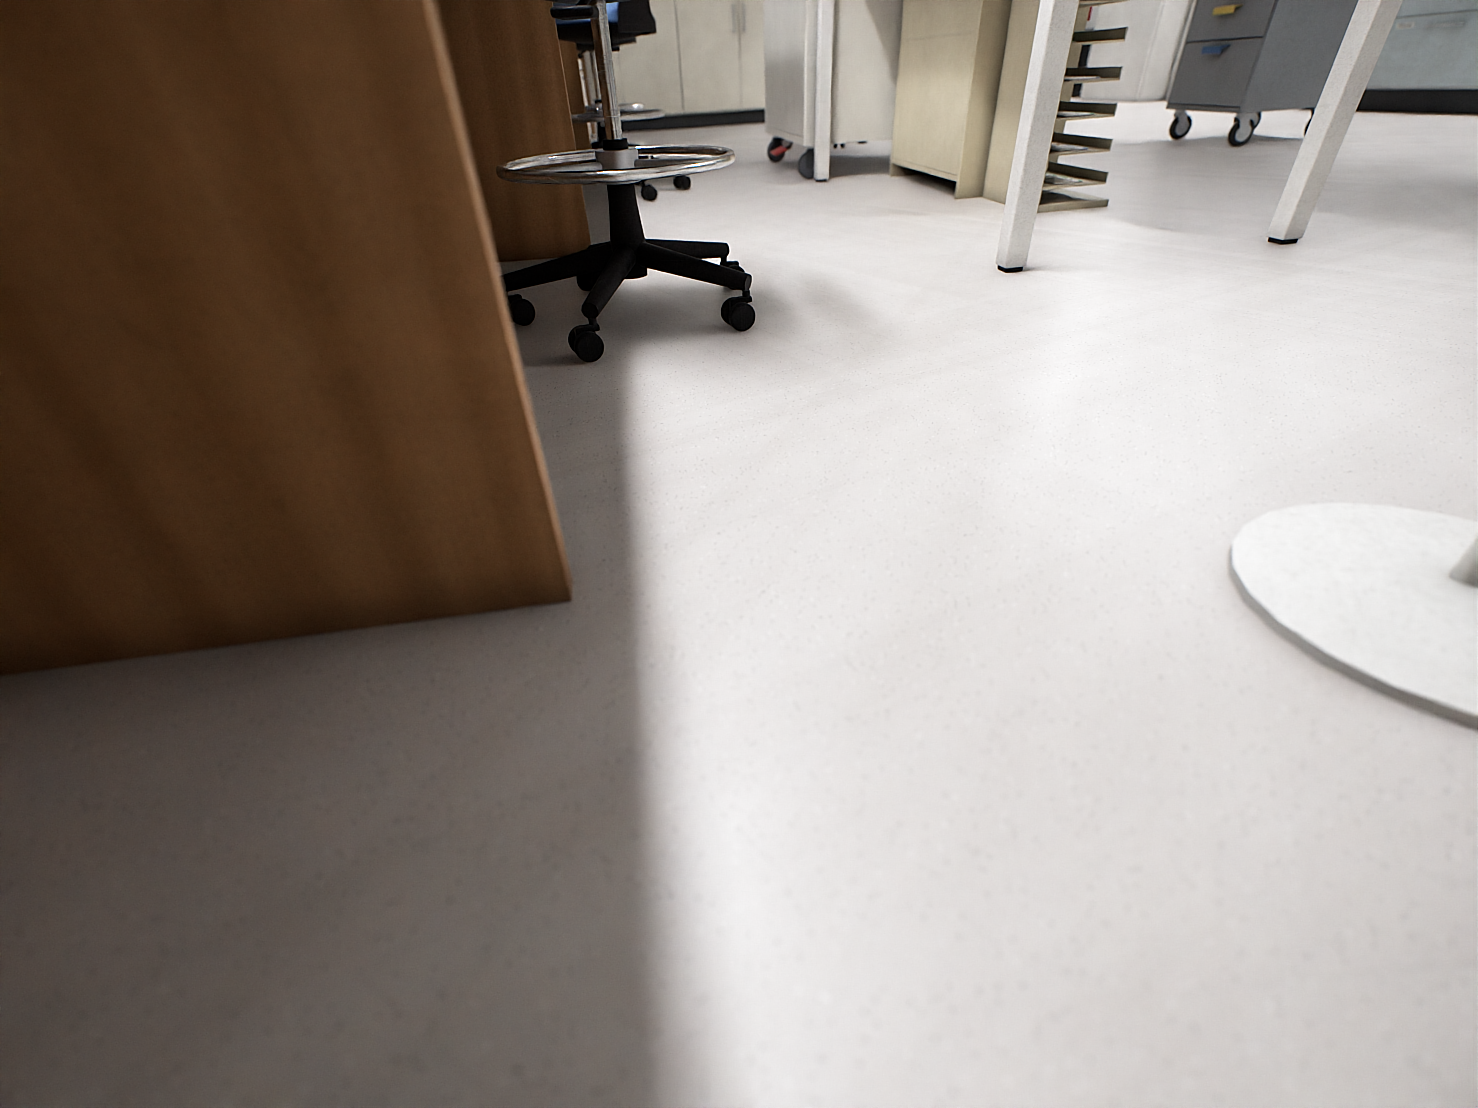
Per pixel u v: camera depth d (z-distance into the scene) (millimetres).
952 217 2071
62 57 378
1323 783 445
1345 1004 345
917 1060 332
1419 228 1621
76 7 368
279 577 575
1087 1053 332
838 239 1900
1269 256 1502
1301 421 859
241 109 400
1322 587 571
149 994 375
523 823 447
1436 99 3494
